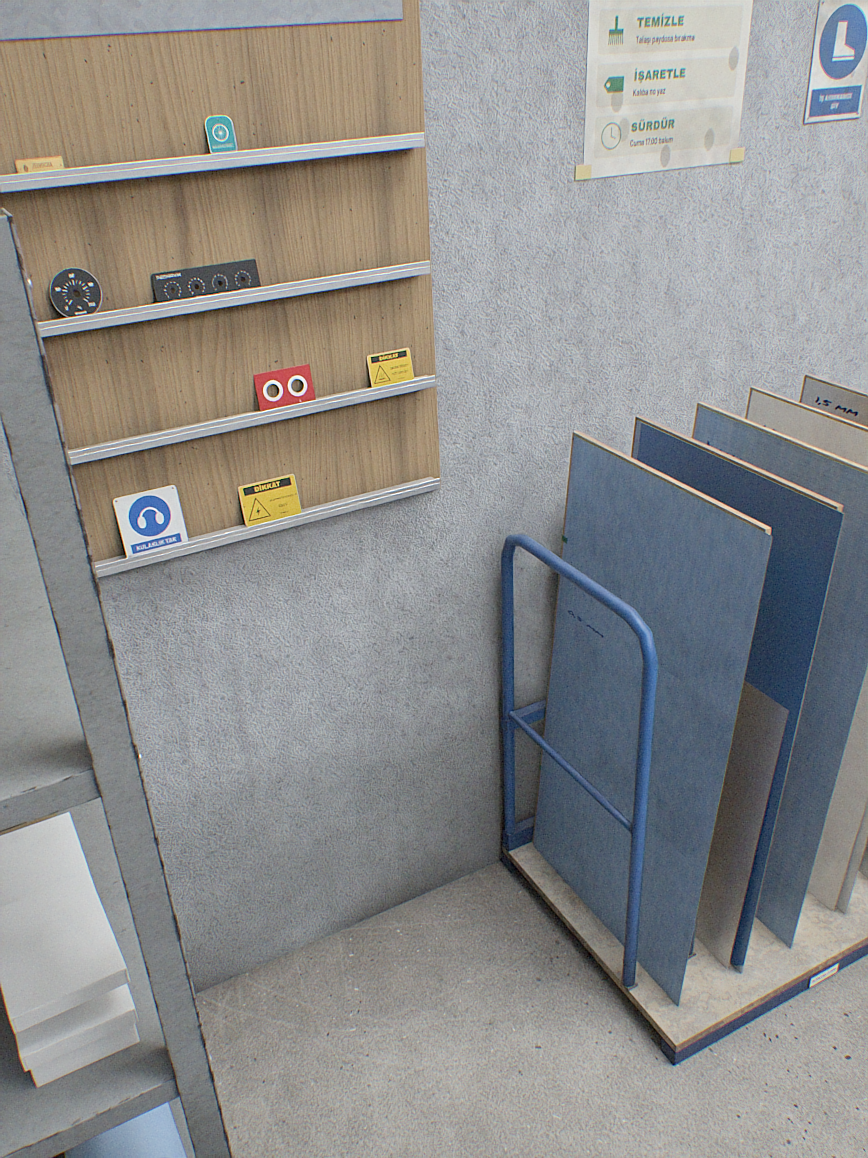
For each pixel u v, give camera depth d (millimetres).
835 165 2034
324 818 2101
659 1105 1870
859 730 2030
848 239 2135
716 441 2019
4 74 1293
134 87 1369
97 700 772
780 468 1885
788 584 1721
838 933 2120
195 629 1773
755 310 2092
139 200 1430
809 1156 1775
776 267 2071
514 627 2135
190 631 1770
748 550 1584
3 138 1321
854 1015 2016
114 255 1444
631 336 1966
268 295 1540
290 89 1466
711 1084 1902
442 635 2049
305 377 1655
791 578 1712
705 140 1859
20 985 959
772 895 2109
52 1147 944
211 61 1401
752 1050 1959
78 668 754
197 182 1457
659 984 2026
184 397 1578
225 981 2156
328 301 1626
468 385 1835
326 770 2050
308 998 2109
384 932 2252
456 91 1600
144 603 1706
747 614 1612
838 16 1886
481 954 2188
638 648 1880
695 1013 1967
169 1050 960
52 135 1346
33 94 1317
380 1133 1847
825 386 2125
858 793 2058
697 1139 1811
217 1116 1031
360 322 1667
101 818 1312
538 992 2097
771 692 1808
